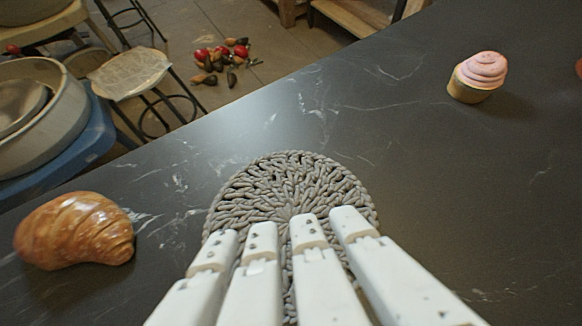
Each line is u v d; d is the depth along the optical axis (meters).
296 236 0.088
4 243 0.272
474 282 0.215
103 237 0.235
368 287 0.060
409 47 0.404
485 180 0.266
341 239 0.088
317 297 0.053
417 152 0.293
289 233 0.242
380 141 0.306
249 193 0.269
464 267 0.222
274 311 0.053
